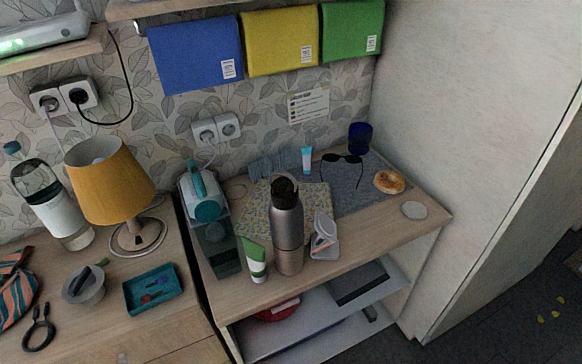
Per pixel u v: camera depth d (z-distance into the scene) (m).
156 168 0.861
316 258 0.745
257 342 0.967
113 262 0.729
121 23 0.613
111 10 0.445
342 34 0.751
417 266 1.048
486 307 1.428
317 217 0.696
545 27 0.494
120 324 0.608
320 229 0.680
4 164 0.664
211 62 0.656
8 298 0.625
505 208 0.697
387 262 1.185
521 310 1.402
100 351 0.626
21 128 0.639
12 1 0.500
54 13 0.546
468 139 0.739
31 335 0.583
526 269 1.322
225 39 0.638
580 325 1.310
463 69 0.687
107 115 0.714
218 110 0.839
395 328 1.379
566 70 0.487
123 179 0.622
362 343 1.335
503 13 0.556
